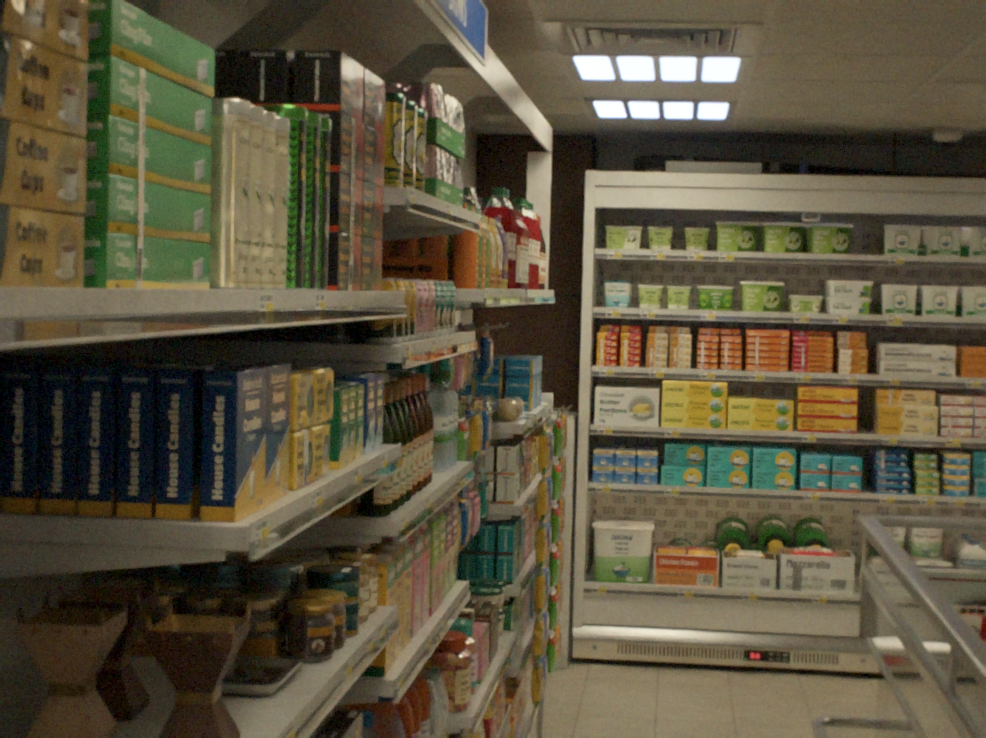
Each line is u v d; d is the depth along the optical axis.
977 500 7.164
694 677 7.042
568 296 7.761
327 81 2.362
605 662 7.282
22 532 1.873
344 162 2.394
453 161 3.568
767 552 7.688
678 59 5.089
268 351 2.854
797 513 7.833
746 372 7.246
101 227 1.418
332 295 2.236
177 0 2.995
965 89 5.688
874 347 7.438
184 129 1.626
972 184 6.968
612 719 6.313
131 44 1.457
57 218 1.302
